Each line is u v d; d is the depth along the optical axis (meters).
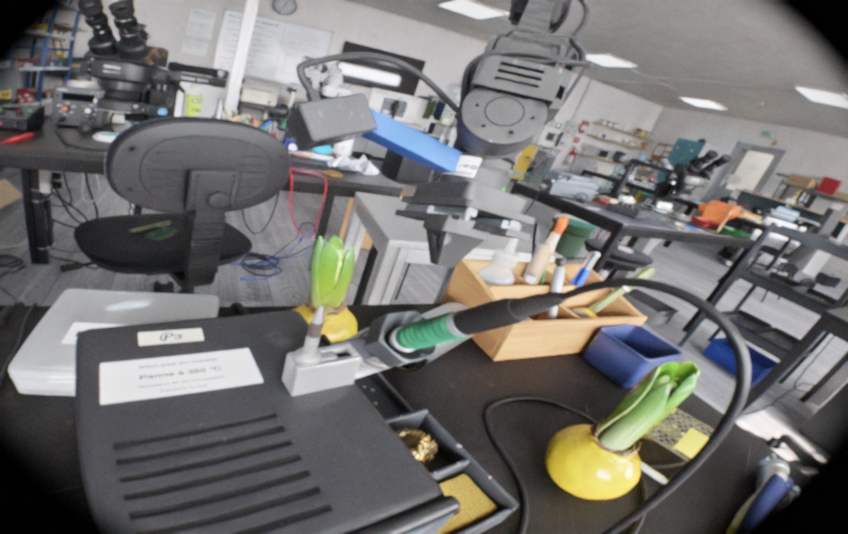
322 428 0.170
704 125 7.621
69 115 1.088
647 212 1.691
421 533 0.143
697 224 1.976
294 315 0.253
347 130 0.276
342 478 0.147
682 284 3.208
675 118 8.160
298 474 0.147
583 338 0.453
